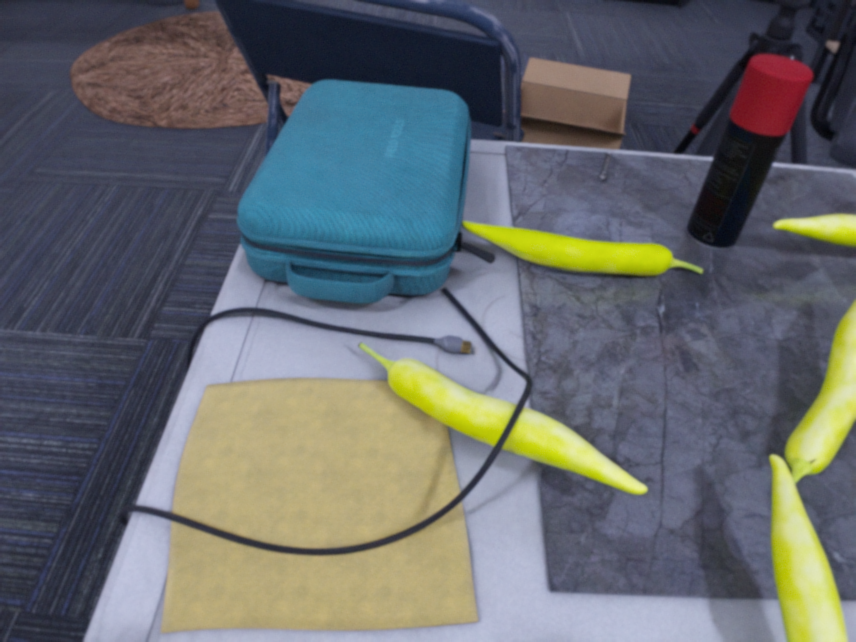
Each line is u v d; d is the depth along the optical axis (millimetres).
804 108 1056
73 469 1163
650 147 2171
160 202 1795
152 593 296
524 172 583
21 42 2613
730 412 390
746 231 534
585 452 313
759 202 569
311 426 370
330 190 428
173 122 2131
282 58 921
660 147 2176
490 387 400
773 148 448
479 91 828
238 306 441
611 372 410
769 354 428
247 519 325
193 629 284
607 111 2020
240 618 288
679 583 309
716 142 1067
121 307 1480
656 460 362
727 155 464
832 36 2548
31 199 1780
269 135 1051
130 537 318
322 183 433
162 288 1535
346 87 546
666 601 305
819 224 475
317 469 349
